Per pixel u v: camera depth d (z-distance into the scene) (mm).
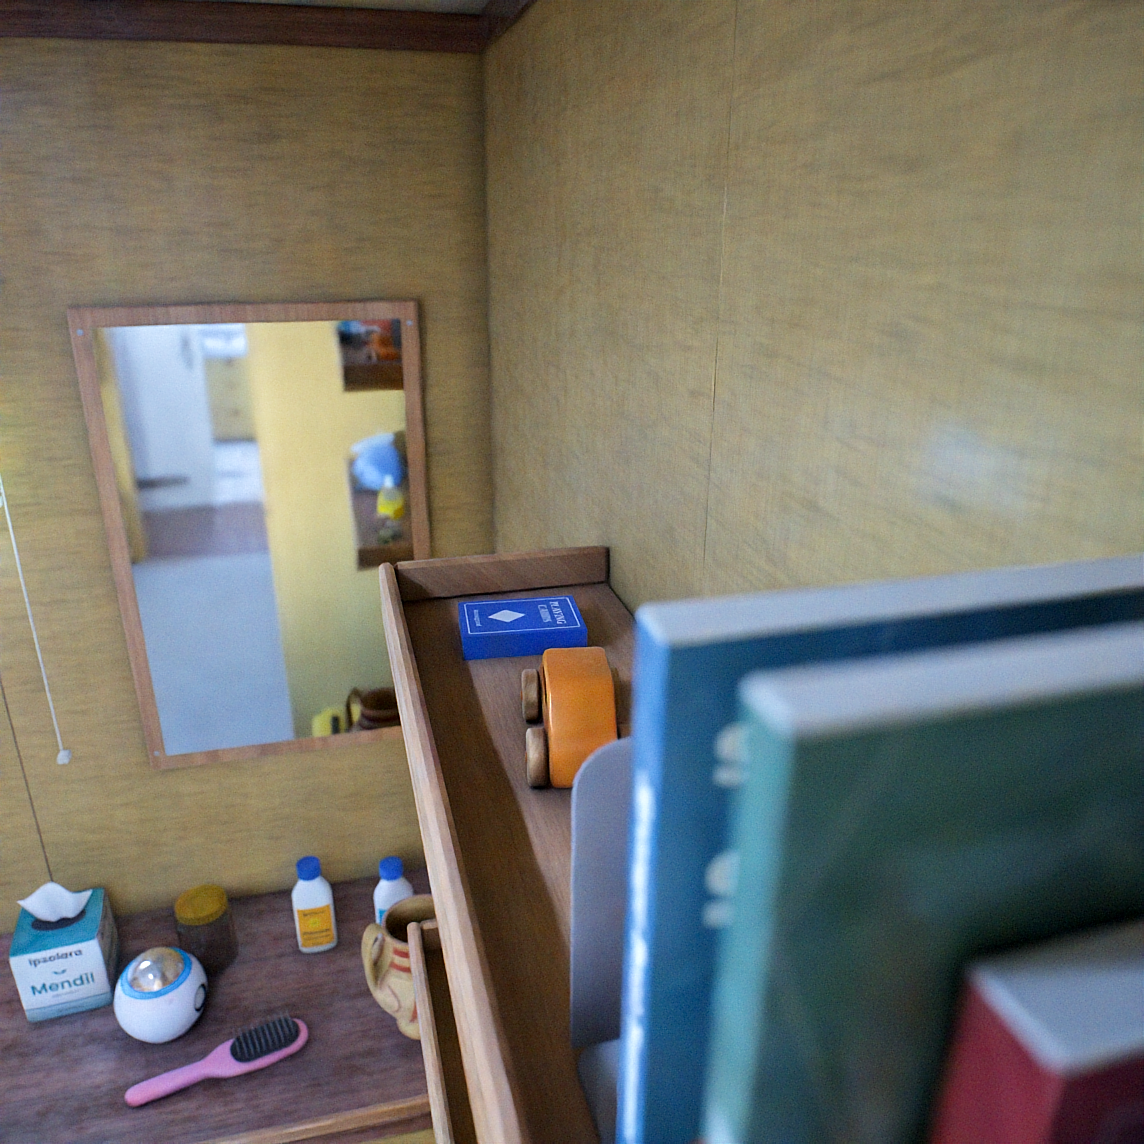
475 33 1140
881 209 374
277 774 1441
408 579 755
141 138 1090
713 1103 136
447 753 550
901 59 351
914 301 359
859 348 399
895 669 114
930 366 353
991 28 303
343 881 1537
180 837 1435
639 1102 215
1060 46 276
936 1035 129
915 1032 127
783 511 482
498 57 1063
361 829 1517
